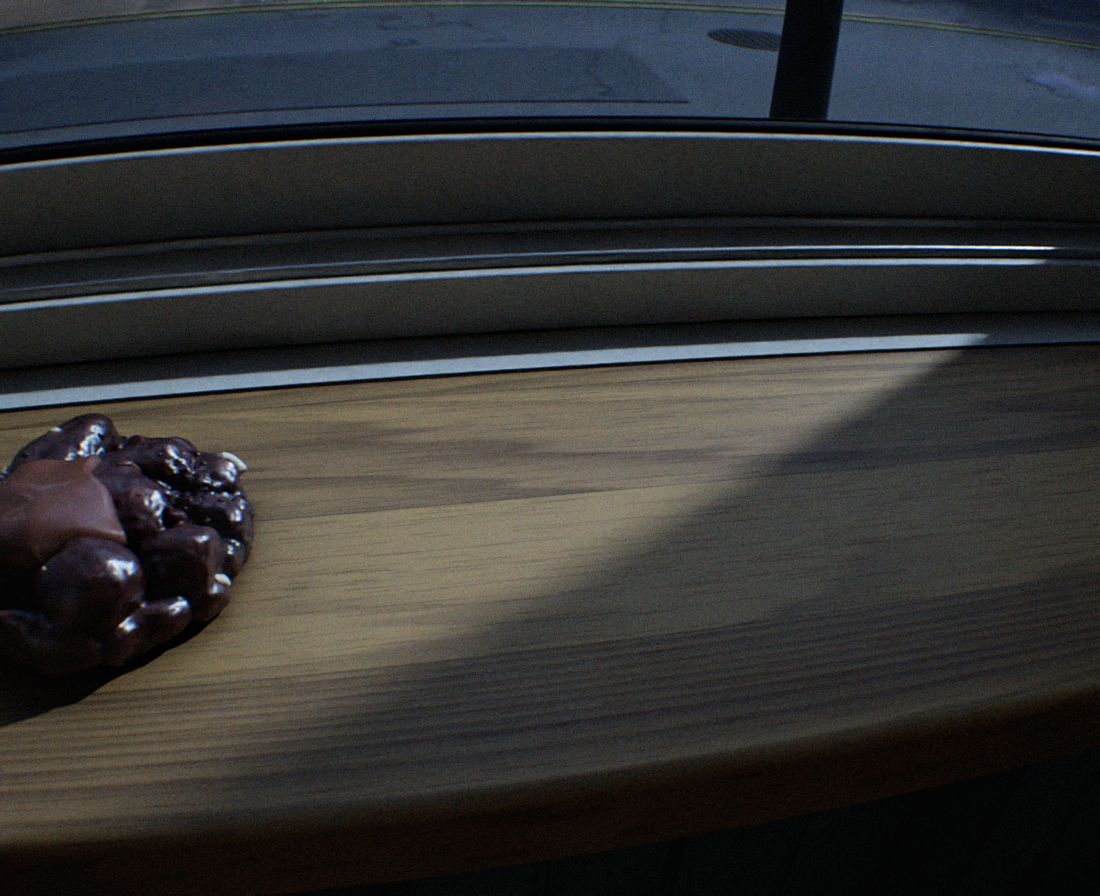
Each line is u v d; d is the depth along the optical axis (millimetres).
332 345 396
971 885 769
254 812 217
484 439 347
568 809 233
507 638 269
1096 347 443
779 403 379
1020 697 259
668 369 395
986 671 267
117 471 271
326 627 268
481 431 351
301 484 320
